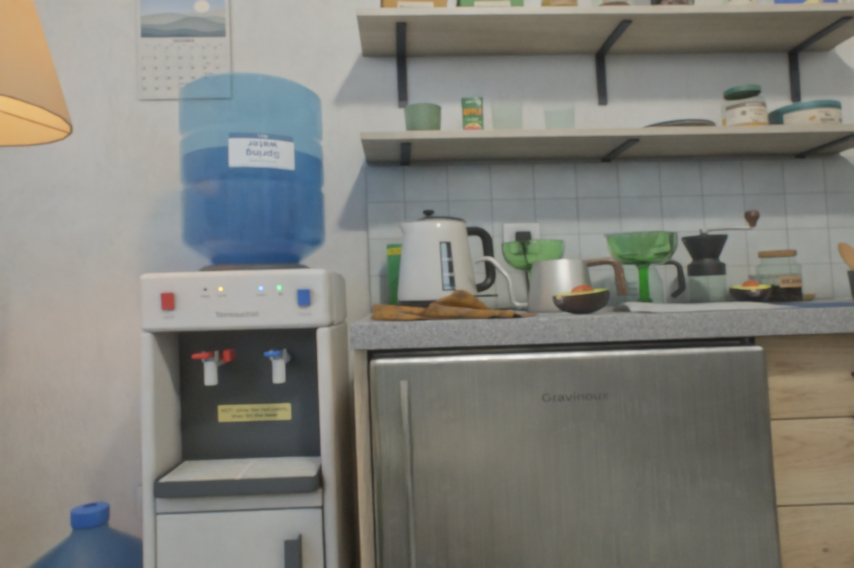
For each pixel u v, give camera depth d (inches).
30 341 53.05
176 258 54.01
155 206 54.19
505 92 56.17
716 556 31.03
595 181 55.66
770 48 56.58
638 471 31.11
